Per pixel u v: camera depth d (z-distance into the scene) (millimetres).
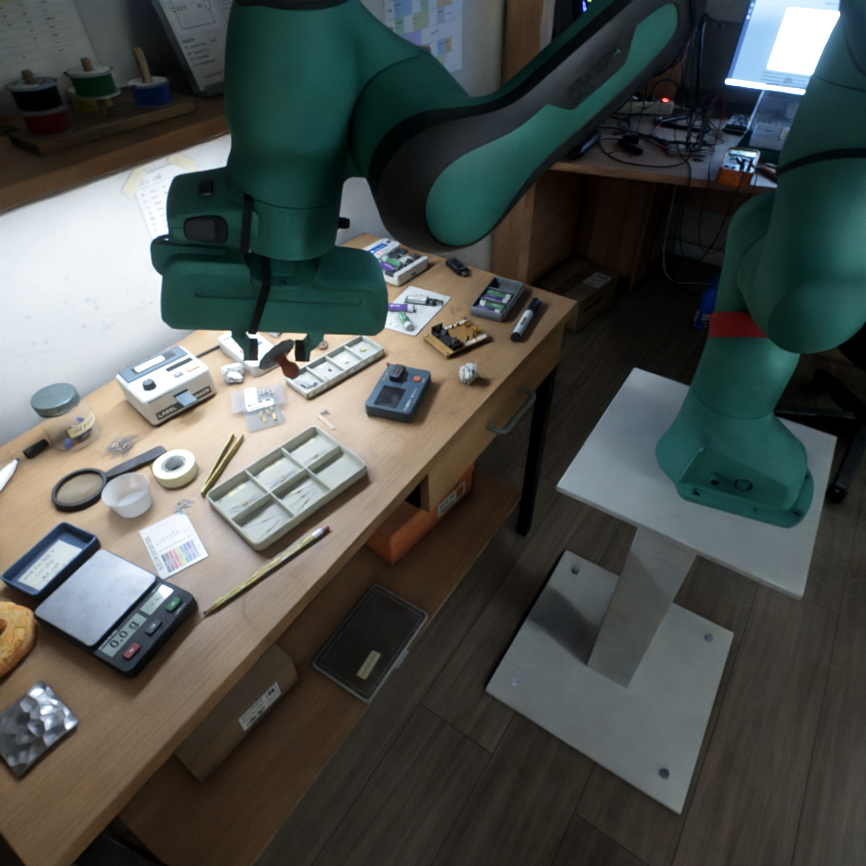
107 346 974
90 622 640
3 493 806
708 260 2798
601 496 857
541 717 1297
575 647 1413
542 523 1697
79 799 541
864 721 1303
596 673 1368
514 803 1190
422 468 838
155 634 636
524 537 1662
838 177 558
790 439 820
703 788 1209
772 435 800
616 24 357
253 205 429
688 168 1722
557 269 2470
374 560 1422
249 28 353
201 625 665
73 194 841
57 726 581
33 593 675
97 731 583
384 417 909
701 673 1367
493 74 1619
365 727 1296
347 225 501
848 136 538
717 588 1543
